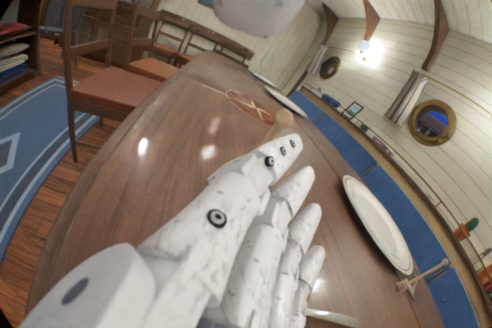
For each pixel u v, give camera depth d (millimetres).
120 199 102
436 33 550
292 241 63
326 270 157
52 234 67
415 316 151
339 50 1686
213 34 1953
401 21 865
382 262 230
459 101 551
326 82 1849
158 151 159
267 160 50
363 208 357
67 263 52
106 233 80
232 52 2212
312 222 71
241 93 533
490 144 366
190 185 152
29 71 573
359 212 291
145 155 145
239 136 283
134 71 885
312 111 1465
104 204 91
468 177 491
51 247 61
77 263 56
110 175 109
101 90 525
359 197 402
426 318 155
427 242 473
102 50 1371
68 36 285
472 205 439
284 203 59
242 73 1000
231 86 542
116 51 1457
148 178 130
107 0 389
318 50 1882
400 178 747
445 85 601
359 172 907
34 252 273
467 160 508
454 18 369
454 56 519
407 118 929
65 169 581
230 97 431
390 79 1074
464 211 477
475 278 226
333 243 200
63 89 856
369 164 878
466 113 512
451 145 614
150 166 140
